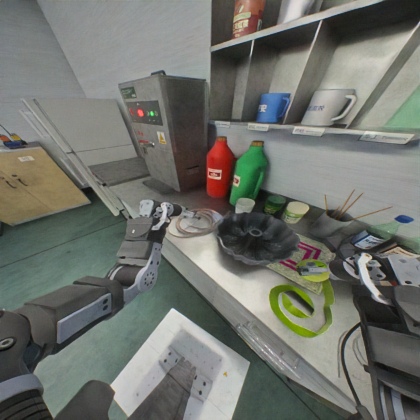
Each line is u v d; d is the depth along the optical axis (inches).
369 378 11.23
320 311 14.89
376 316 8.38
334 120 15.66
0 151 53.30
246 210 24.13
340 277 12.40
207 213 28.00
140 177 44.08
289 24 12.38
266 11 16.11
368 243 19.42
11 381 4.01
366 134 12.95
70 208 80.83
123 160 56.21
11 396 3.78
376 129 13.20
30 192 65.31
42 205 70.96
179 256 29.71
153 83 20.07
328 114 15.00
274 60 17.54
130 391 18.89
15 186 61.21
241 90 22.33
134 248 12.42
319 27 11.55
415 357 6.19
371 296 8.13
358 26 12.29
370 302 8.65
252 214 23.08
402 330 6.74
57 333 6.30
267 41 14.97
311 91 16.38
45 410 4.13
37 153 59.30
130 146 57.80
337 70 15.15
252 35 14.32
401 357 6.35
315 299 15.81
